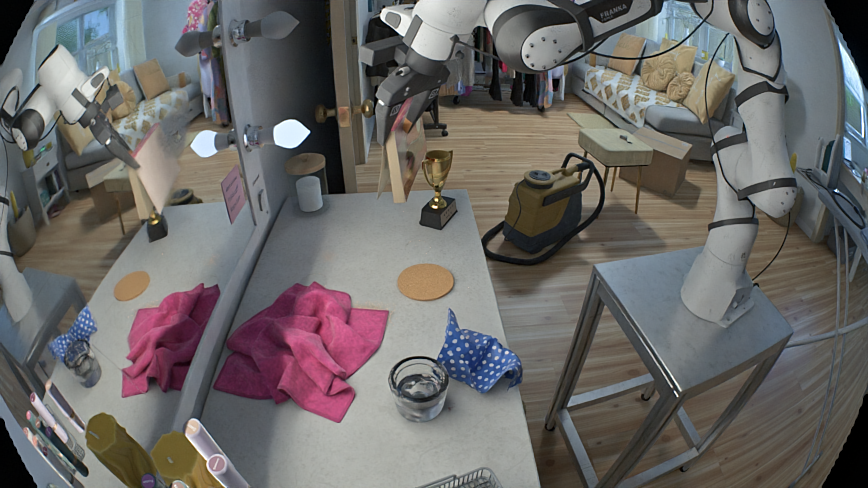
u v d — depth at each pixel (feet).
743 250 2.164
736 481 3.094
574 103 15.053
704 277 2.445
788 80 7.156
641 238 7.335
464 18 1.645
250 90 2.596
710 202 8.612
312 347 1.855
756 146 1.784
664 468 3.173
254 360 1.863
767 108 1.643
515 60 1.562
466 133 11.830
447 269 2.608
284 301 2.291
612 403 4.437
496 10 1.562
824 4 2.888
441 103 14.501
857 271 5.850
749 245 2.142
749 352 2.161
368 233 2.952
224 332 2.151
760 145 1.758
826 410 3.219
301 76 3.974
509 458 1.548
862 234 2.186
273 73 3.071
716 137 2.254
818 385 3.745
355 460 1.548
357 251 2.774
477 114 13.392
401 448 1.603
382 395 1.836
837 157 2.811
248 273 2.600
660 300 2.681
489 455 1.566
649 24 13.383
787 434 3.319
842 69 4.136
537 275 6.509
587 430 4.166
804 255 6.671
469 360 1.906
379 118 2.083
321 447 1.591
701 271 2.478
